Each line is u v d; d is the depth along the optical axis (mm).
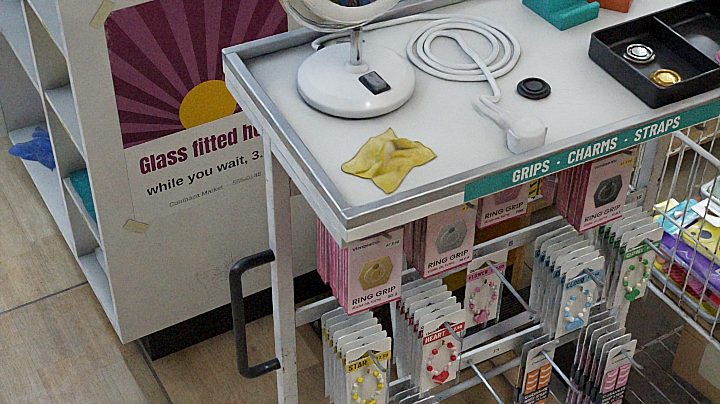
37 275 2334
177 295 2084
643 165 1462
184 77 1797
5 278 2326
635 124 1092
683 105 1114
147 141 1836
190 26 1746
